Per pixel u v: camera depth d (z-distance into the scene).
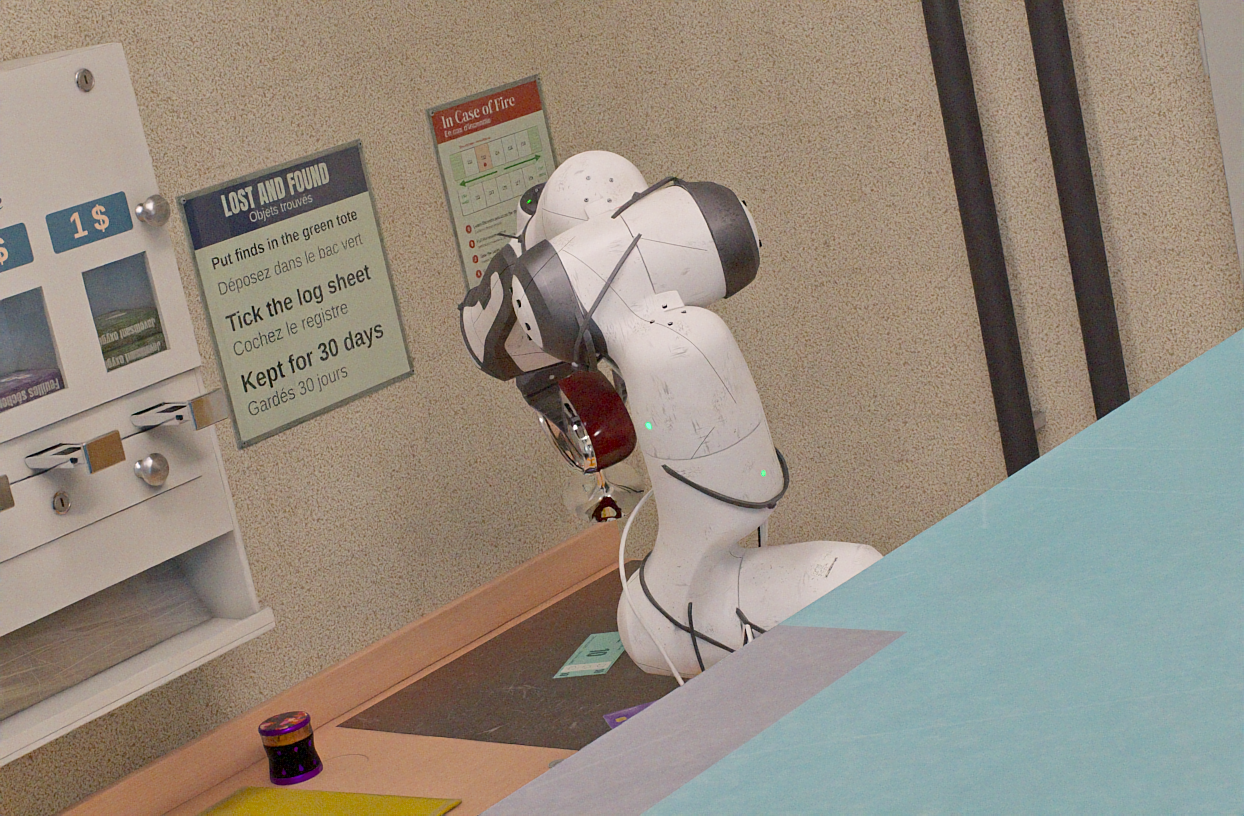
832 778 0.161
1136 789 0.149
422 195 3.305
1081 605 0.183
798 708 0.174
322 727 3.121
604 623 3.288
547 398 2.773
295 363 3.126
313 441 3.150
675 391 2.093
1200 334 2.997
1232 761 0.150
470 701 3.096
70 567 2.618
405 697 3.163
